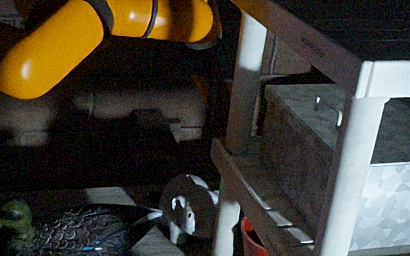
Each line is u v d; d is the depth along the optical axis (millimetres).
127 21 926
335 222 746
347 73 664
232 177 1024
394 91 660
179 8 953
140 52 1983
